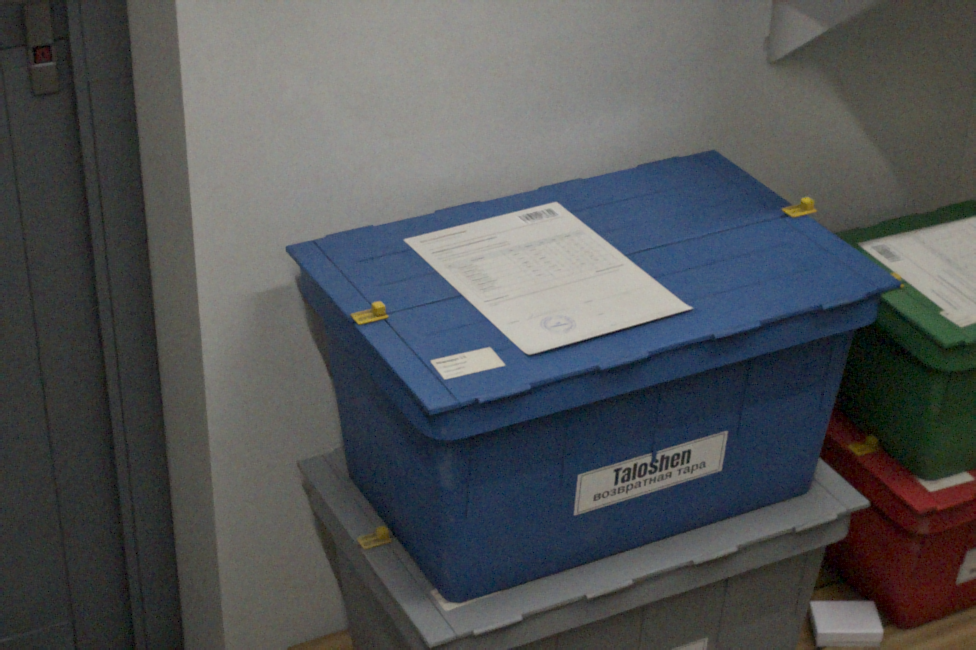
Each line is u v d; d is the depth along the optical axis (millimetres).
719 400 2134
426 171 2284
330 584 2532
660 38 2351
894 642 2544
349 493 2299
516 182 2355
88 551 2580
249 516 2412
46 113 2246
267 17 2087
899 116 2605
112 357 2430
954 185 2721
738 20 2395
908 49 2553
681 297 2102
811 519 2265
